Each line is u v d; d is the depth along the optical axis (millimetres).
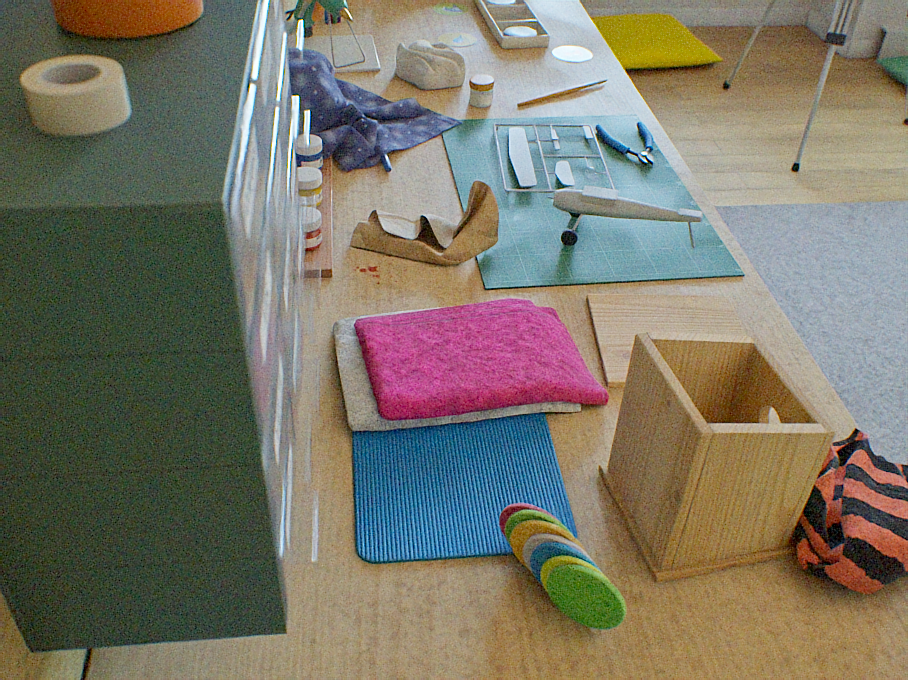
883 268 2364
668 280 994
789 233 2488
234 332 385
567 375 819
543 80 1420
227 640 628
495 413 802
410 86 1385
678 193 1143
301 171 1057
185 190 350
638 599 666
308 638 632
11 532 451
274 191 542
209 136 386
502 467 762
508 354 832
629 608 660
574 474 762
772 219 2544
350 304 940
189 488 444
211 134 388
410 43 1526
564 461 774
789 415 658
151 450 425
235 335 386
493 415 803
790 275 2324
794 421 653
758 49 3582
